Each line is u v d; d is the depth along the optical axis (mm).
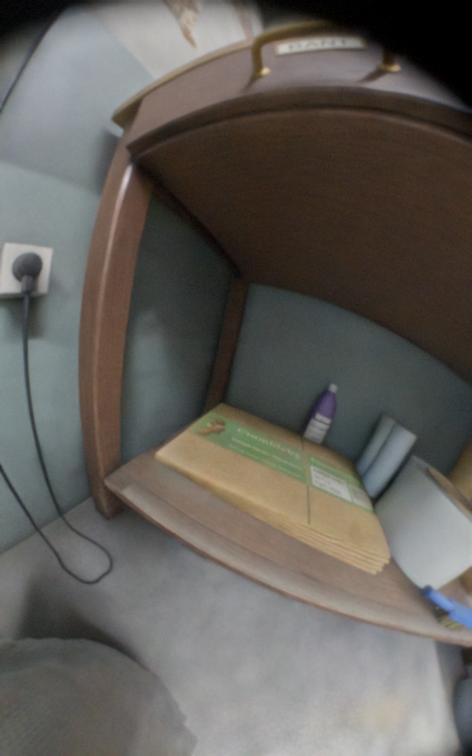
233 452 409
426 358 246
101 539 365
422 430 317
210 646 189
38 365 232
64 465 354
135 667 99
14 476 253
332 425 581
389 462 311
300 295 484
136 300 330
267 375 684
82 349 236
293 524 258
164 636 204
